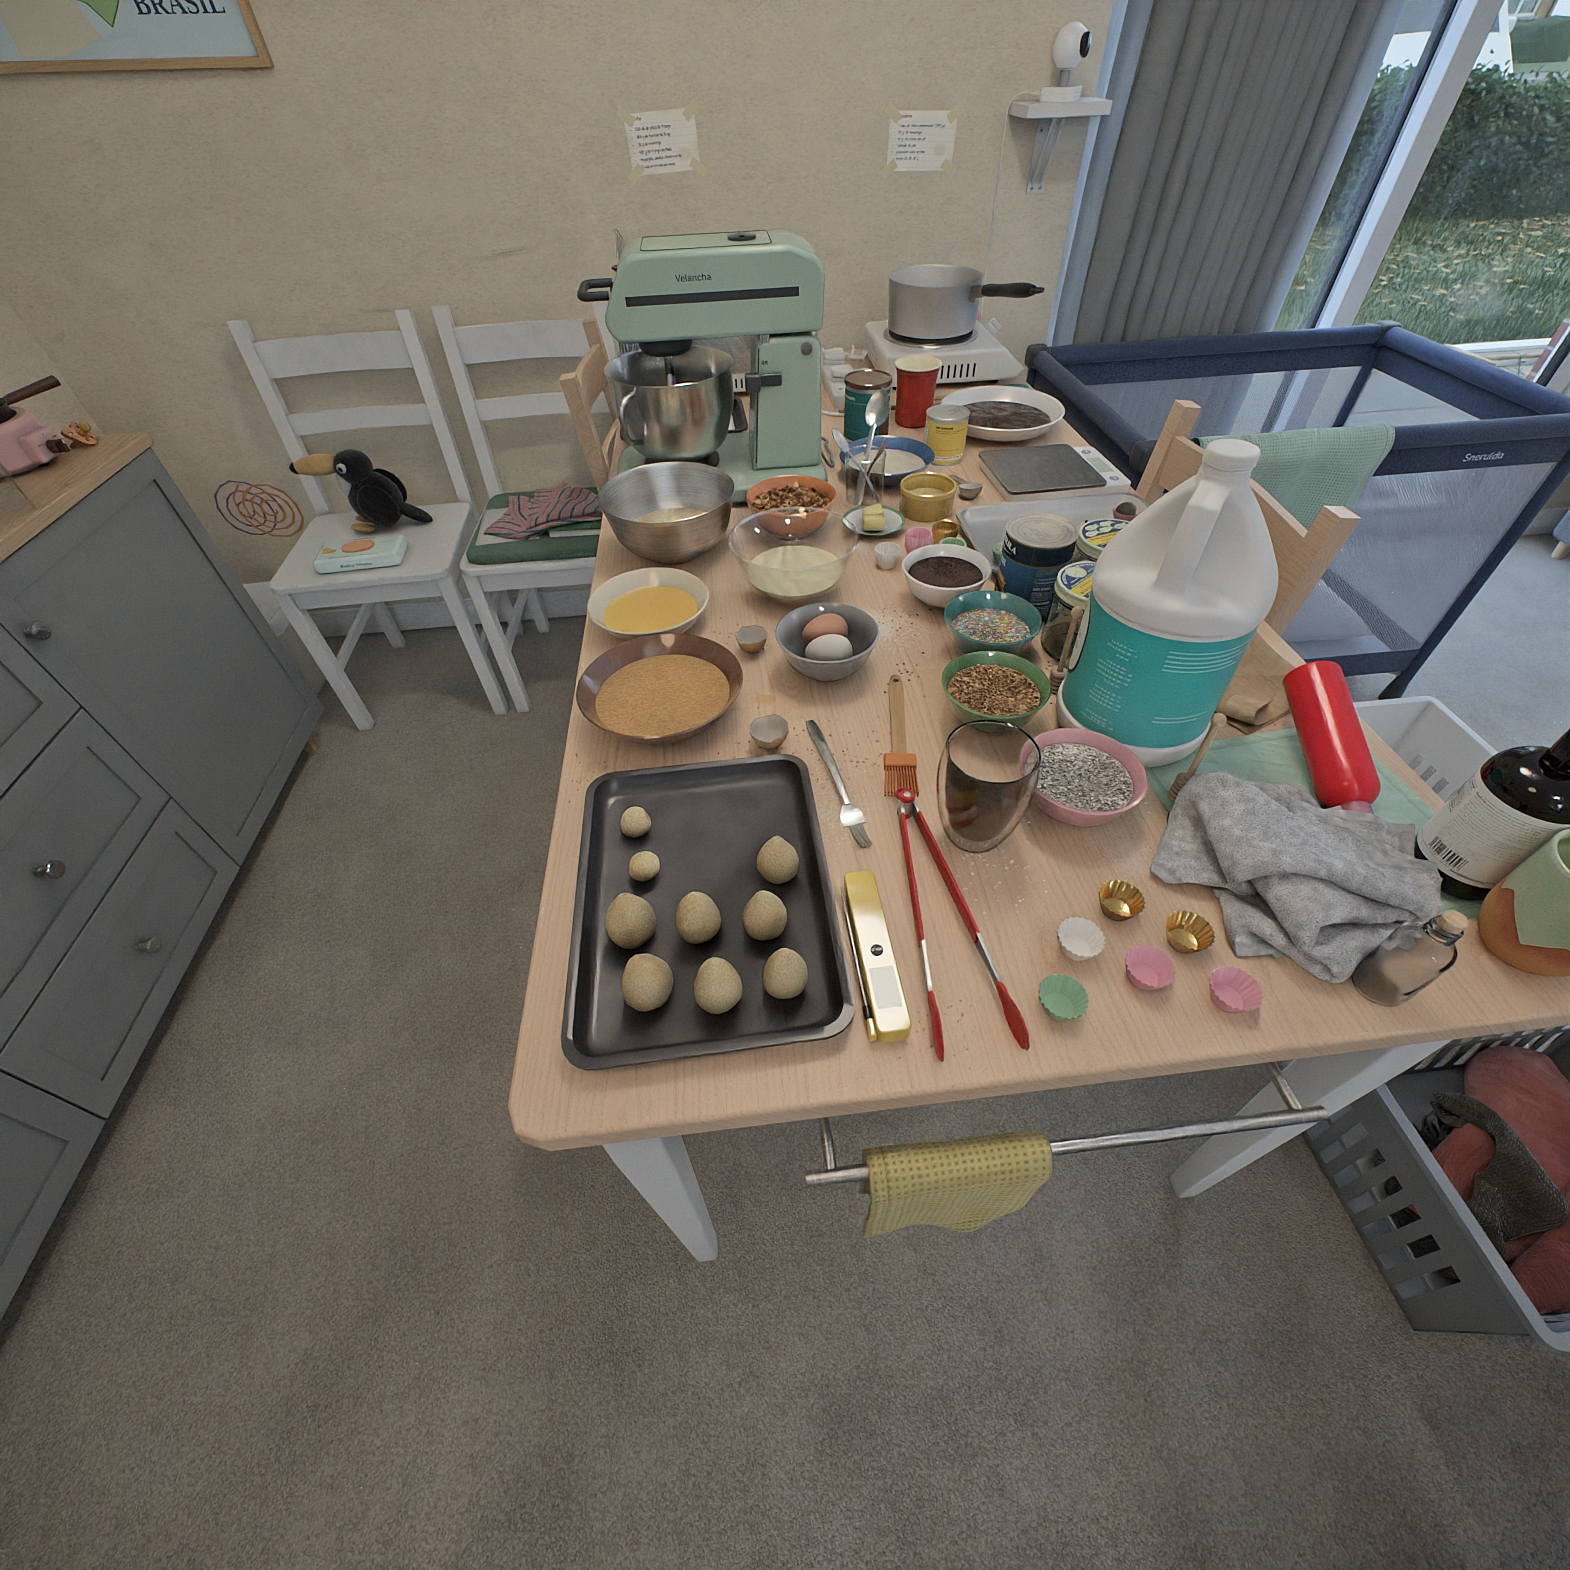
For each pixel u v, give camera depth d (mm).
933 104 1542
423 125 1481
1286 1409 965
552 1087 546
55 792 1147
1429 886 620
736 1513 913
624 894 593
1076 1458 938
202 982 1458
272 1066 1333
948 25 1458
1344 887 593
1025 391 1433
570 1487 934
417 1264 1110
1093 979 594
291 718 1758
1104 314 1807
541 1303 1071
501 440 1936
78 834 1179
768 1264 1096
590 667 835
